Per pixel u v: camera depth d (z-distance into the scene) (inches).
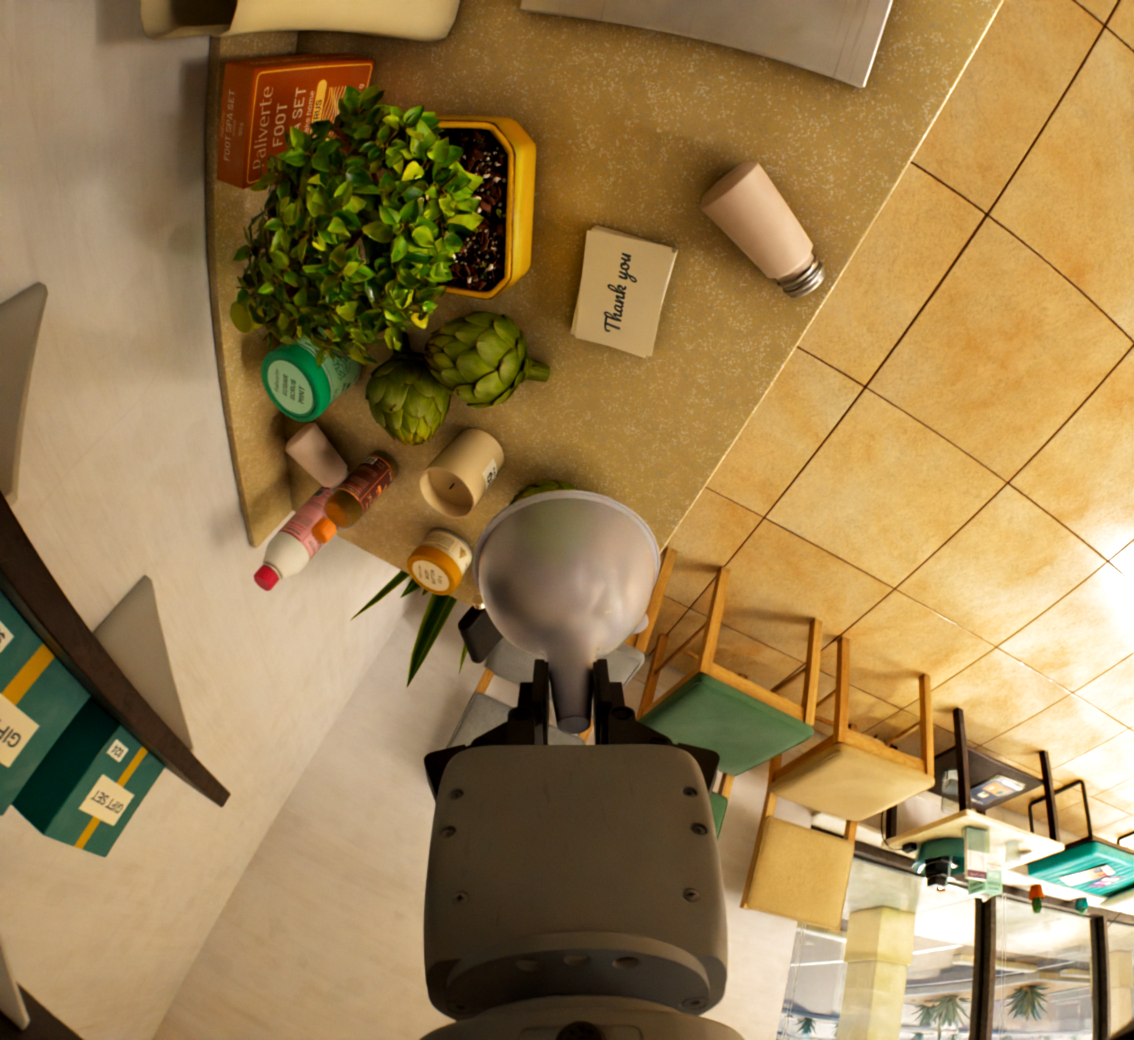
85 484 16.94
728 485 66.00
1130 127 26.78
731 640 84.46
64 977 20.38
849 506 62.33
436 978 4.85
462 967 4.57
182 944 39.42
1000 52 28.14
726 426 21.31
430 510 30.09
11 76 6.74
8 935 15.38
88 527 17.88
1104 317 38.08
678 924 5.17
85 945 22.82
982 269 40.69
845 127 13.07
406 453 27.73
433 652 81.13
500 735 9.18
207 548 27.63
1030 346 43.12
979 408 49.17
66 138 9.54
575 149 15.96
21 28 6.10
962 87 31.41
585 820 6.61
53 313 12.38
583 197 17.02
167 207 14.86
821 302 16.97
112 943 26.32
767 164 14.60
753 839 77.59
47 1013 11.20
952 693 77.36
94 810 14.45
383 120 10.55
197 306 19.10
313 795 61.96
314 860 56.91
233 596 32.53
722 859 74.12
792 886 67.21
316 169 10.91
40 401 13.31
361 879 57.60
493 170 14.91
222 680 34.85
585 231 17.83
